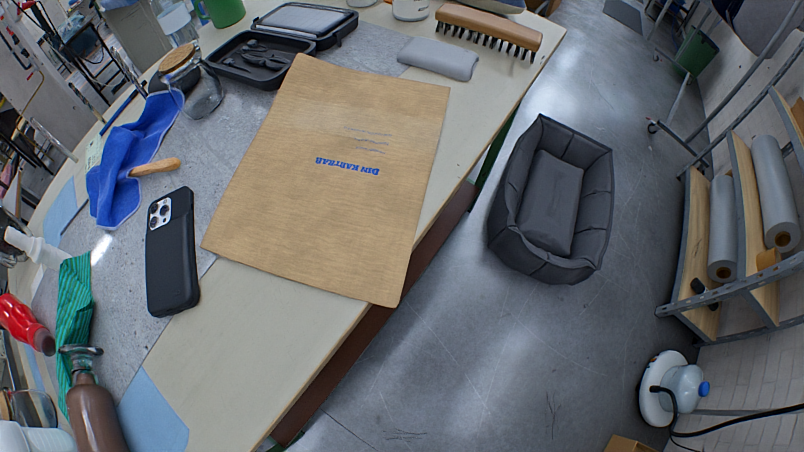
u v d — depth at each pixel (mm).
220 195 285
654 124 1389
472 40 408
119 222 268
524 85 363
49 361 172
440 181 294
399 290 245
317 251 258
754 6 448
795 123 385
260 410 199
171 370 205
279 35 375
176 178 296
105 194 258
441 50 366
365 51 387
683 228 1053
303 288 248
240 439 185
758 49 590
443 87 349
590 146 1147
